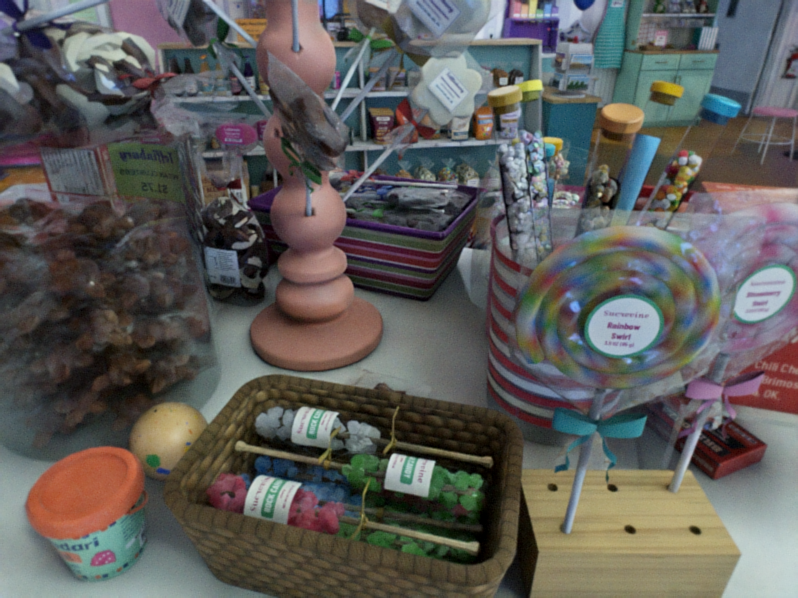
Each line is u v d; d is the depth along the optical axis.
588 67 3.795
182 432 0.381
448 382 0.509
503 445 0.352
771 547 0.355
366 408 0.380
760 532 0.365
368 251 0.627
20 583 0.333
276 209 0.493
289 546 0.283
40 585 0.332
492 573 0.259
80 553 0.315
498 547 0.273
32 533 0.364
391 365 0.533
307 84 0.437
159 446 0.373
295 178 0.479
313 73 0.433
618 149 5.800
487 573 0.259
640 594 0.313
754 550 0.353
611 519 0.314
